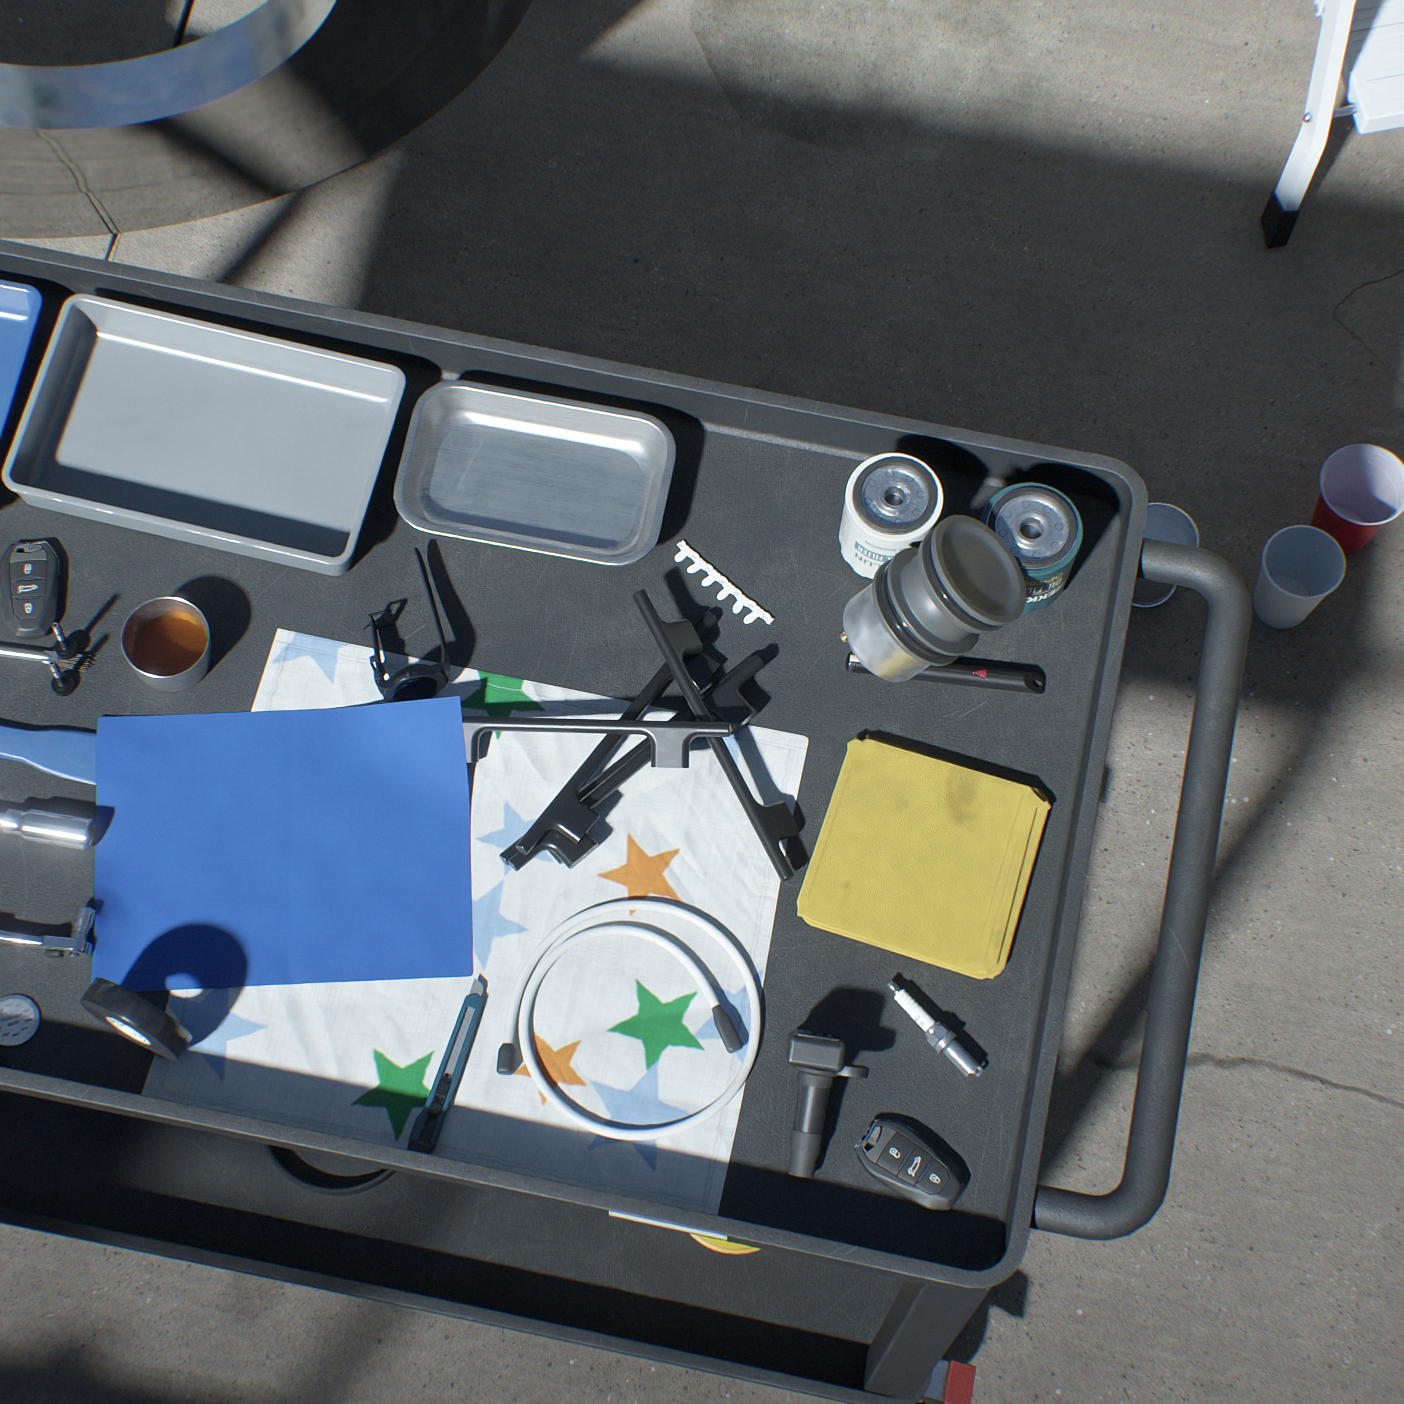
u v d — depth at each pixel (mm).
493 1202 2664
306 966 2076
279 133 3095
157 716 2145
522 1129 2037
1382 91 3106
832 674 2168
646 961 2083
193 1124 2021
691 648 2142
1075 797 2130
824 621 2183
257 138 3095
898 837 2105
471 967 2078
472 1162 2028
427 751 2127
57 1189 2663
